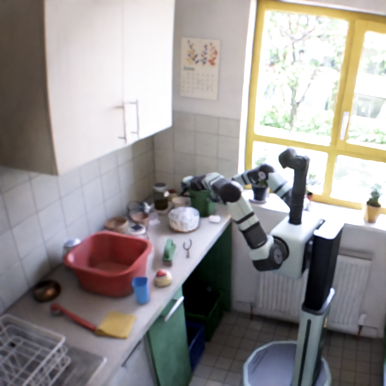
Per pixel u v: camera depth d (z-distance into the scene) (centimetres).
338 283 236.7
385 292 249.0
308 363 175.9
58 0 83.9
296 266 148.8
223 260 247.3
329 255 148.0
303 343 170.7
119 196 189.7
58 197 141.1
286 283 241.8
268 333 256.7
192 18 179.5
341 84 197.9
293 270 149.8
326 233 146.3
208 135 209.5
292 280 240.1
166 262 163.6
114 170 180.4
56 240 144.0
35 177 125.1
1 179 107.5
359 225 213.5
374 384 229.8
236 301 267.6
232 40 183.7
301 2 176.7
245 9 175.5
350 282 235.3
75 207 154.0
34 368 99.7
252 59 195.9
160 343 149.5
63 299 130.3
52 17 84.0
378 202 220.1
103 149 126.0
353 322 251.5
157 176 225.5
